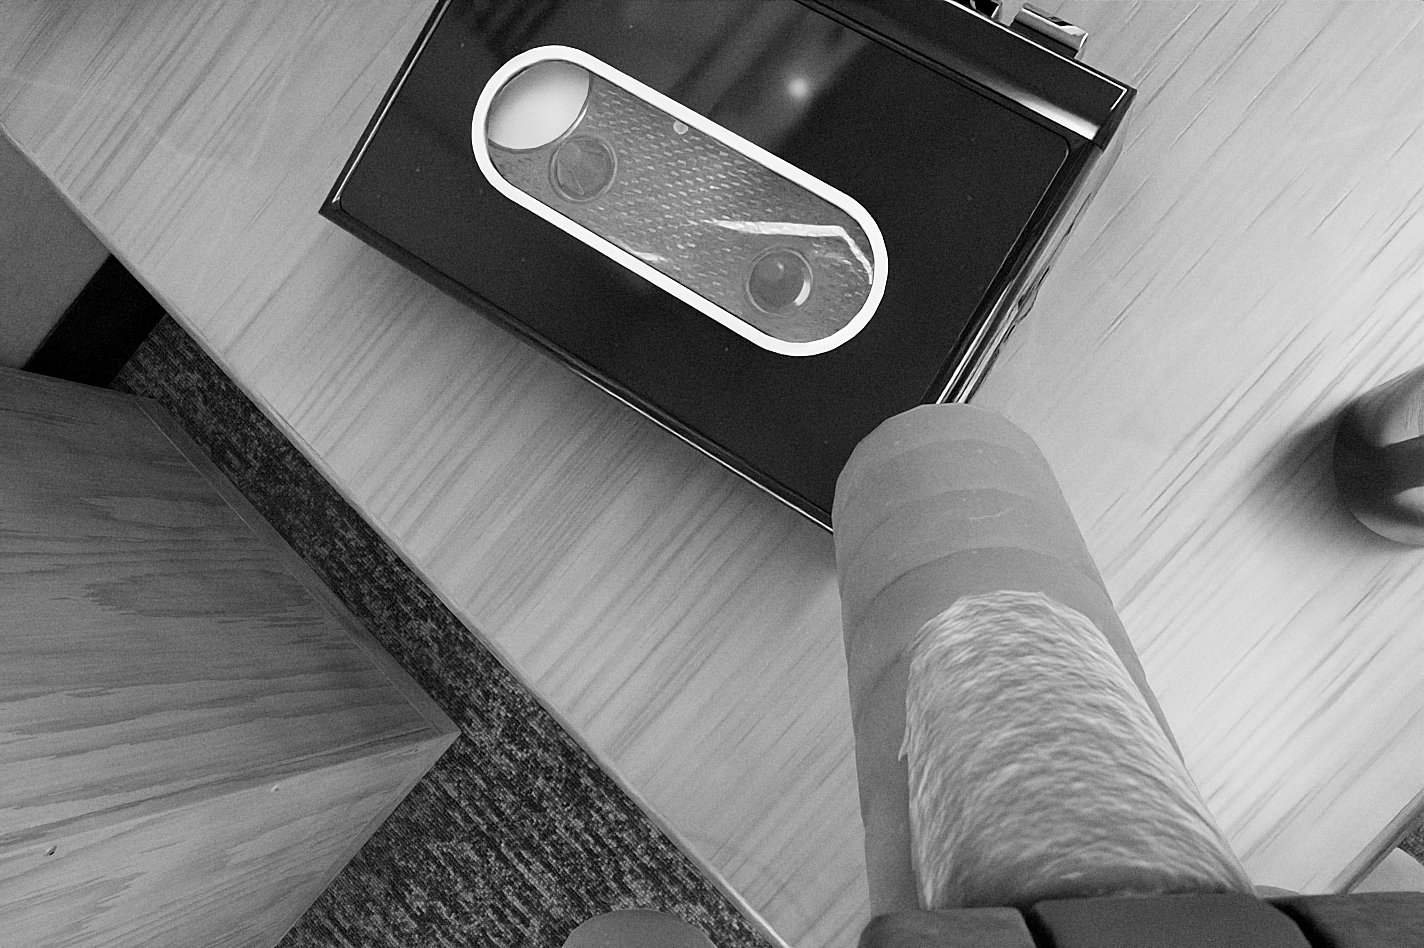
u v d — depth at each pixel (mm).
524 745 1014
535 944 999
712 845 227
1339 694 205
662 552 234
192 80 266
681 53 207
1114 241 219
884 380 195
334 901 1042
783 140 202
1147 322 217
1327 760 205
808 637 226
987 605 54
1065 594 56
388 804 1007
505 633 240
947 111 196
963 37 196
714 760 228
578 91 225
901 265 196
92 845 615
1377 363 207
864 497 70
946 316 194
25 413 908
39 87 275
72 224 970
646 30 209
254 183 260
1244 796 207
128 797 645
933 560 60
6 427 870
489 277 212
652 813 233
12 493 804
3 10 279
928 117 197
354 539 1064
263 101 261
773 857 224
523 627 239
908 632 56
